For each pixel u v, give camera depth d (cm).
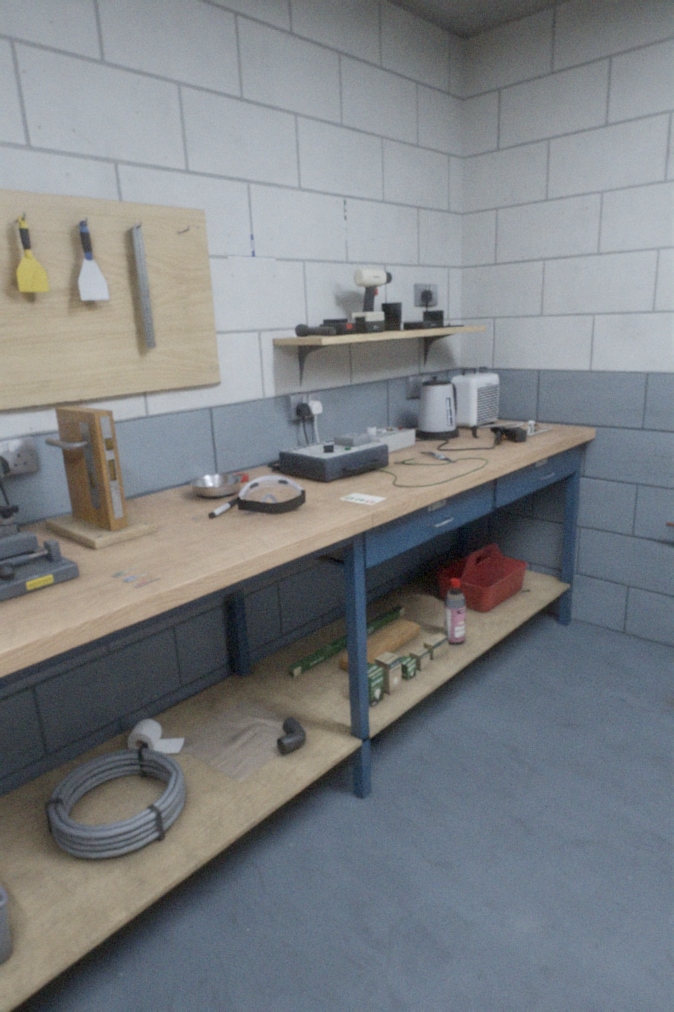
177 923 154.9
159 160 178.6
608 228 247.8
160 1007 136.0
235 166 196.9
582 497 280.2
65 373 166.3
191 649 214.3
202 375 197.1
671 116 225.8
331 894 160.9
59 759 185.4
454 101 270.3
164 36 173.9
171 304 185.5
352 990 137.8
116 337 174.9
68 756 187.3
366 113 233.9
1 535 124.2
